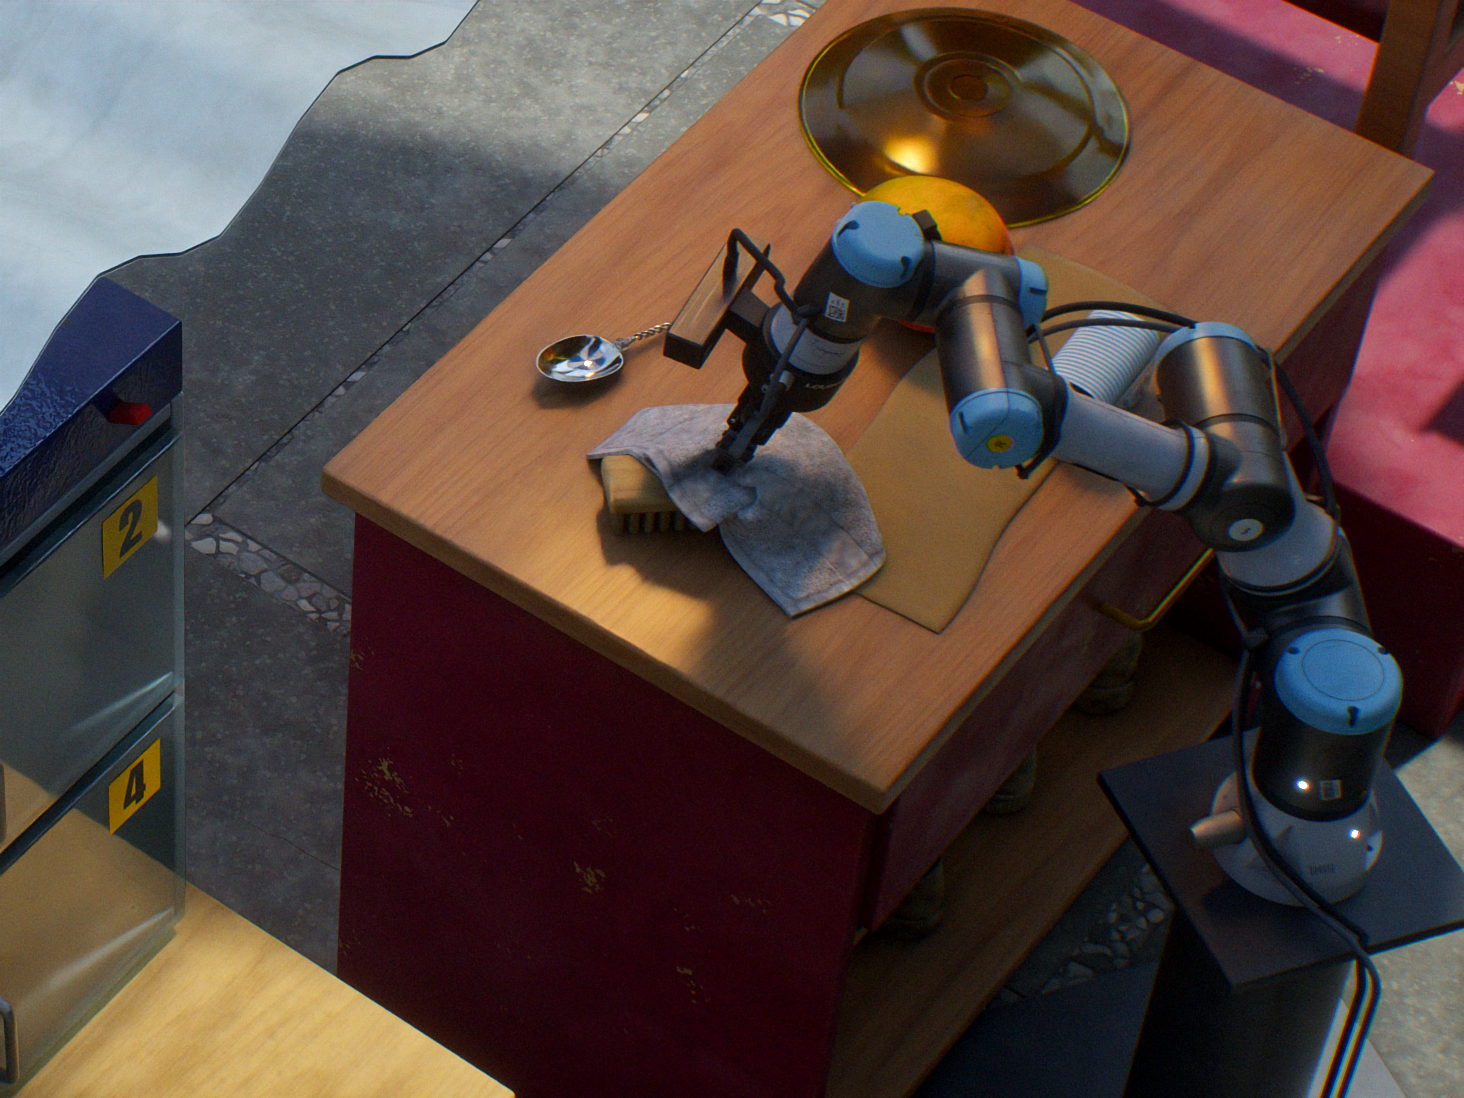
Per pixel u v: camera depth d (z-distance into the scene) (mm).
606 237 3471
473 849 3503
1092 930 3862
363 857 3628
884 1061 3641
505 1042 3649
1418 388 3981
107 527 2426
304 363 4394
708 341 3049
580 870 3415
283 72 868
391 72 4716
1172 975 3347
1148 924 3866
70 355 2390
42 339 820
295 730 4043
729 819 3236
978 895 3766
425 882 3584
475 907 3554
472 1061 3705
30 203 847
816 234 3469
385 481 3281
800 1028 3336
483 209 4555
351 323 4434
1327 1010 3314
